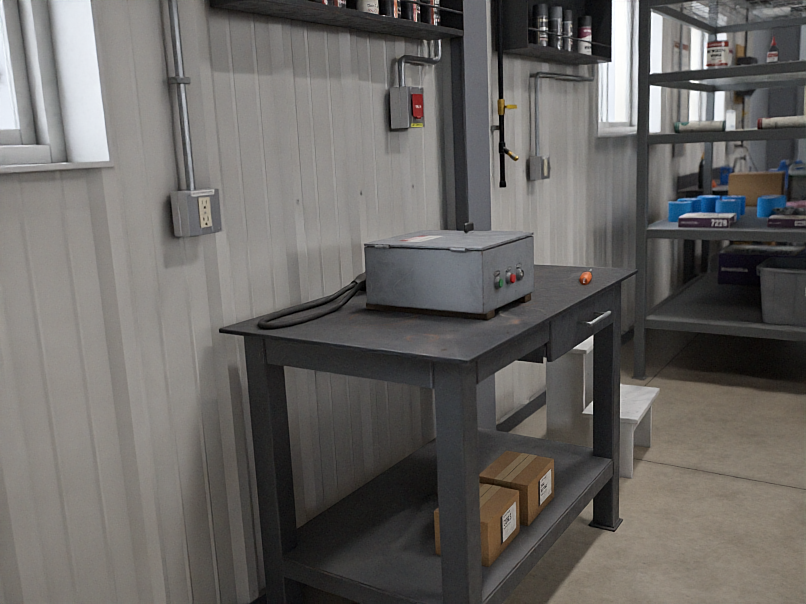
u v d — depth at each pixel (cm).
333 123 233.2
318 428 235.1
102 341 171.3
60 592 166.9
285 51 210.7
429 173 281.1
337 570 195.1
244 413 210.1
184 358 191.2
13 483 154.2
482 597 177.9
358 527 216.5
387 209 260.3
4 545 154.7
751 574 229.2
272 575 206.0
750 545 245.1
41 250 157.7
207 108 189.2
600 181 433.7
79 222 164.5
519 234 204.2
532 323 182.7
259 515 204.4
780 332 373.1
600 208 436.9
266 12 199.3
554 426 307.2
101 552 174.9
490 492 206.9
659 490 285.5
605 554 243.9
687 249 568.1
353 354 176.3
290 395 225.5
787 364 428.0
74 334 165.4
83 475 169.6
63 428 164.7
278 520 200.9
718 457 311.6
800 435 329.7
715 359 443.6
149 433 182.9
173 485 191.1
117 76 169.7
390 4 235.8
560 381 302.3
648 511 270.1
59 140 172.2
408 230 270.2
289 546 205.1
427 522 217.4
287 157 215.2
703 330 392.6
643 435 324.4
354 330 184.2
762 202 423.4
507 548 201.7
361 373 176.1
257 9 194.4
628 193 471.4
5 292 152.0
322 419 238.9
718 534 252.6
